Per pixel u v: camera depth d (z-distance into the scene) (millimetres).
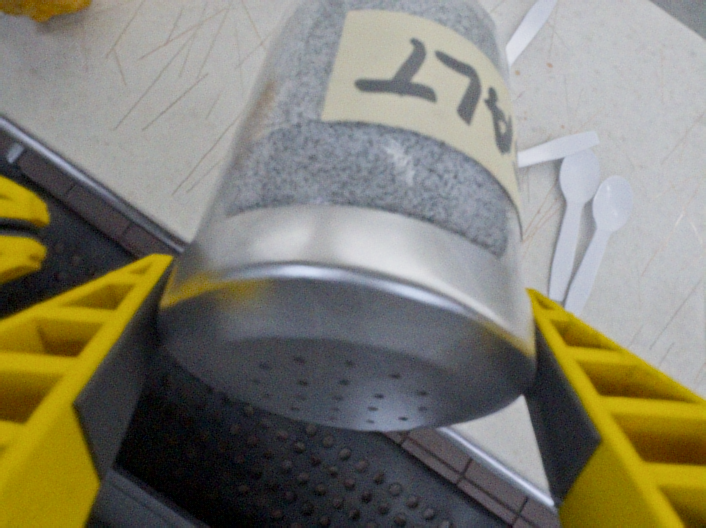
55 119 219
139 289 89
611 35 254
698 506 66
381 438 1097
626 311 235
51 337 82
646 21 257
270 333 74
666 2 446
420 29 98
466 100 92
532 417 91
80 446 68
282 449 1073
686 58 257
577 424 75
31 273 1067
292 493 1074
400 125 82
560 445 80
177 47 230
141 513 891
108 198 234
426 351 73
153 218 219
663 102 252
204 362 88
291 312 70
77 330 81
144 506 903
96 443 71
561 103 246
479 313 69
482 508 1100
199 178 223
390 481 1087
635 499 62
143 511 892
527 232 235
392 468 1091
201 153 224
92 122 221
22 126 218
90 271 1091
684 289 240
